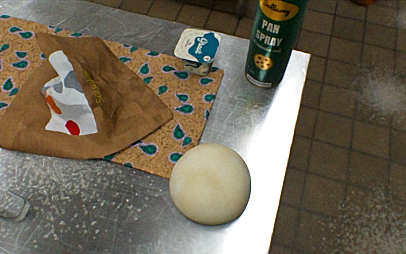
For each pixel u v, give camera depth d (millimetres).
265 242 465
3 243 460
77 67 514
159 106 554
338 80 1684
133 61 610
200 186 446
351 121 1570
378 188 1413
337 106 1609
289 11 447
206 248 460
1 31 642
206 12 1906
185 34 573
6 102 565
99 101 518
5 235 466
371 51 1779
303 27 1858
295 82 598
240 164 471
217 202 442
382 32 1846
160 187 501
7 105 562
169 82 588
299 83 597
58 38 529
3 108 559
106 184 503
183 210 457
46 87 534
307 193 1400
